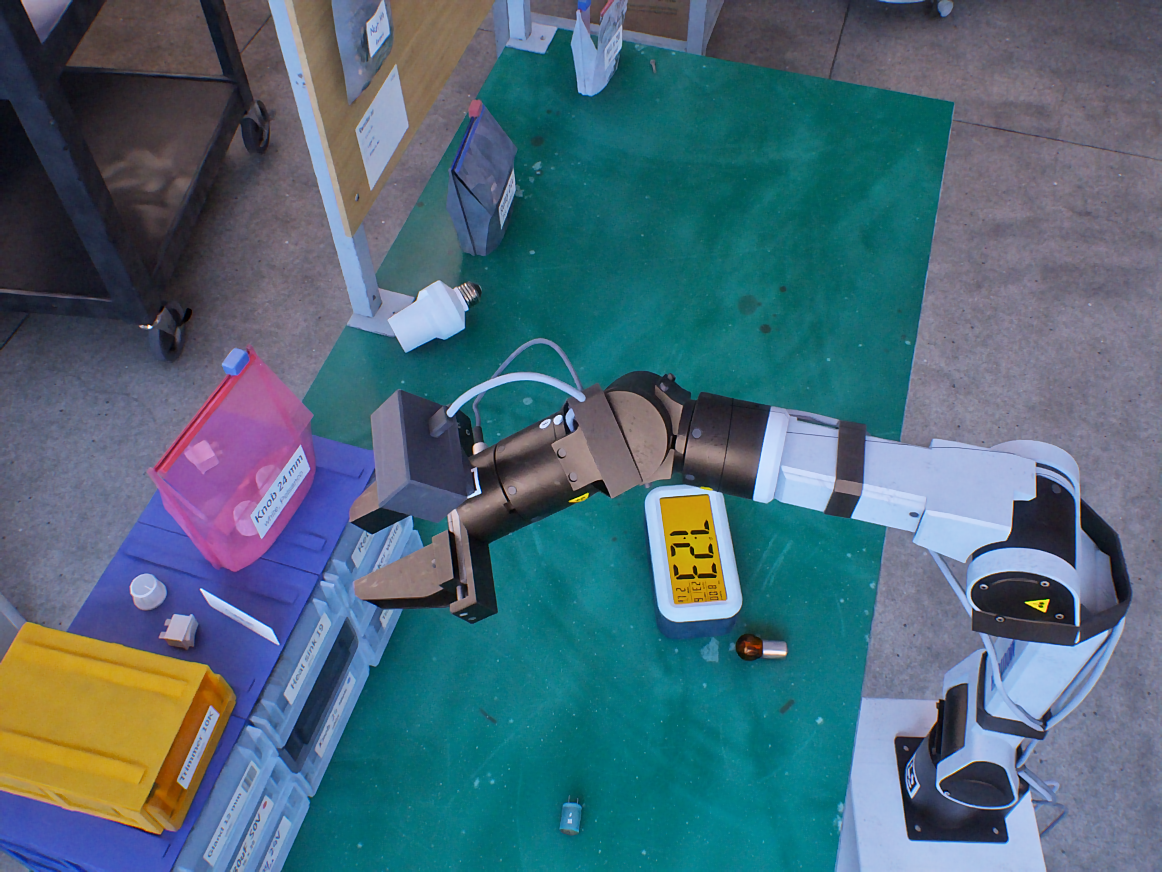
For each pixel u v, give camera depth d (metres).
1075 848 1.574
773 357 1.130
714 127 1.354
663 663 0.926
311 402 1.096
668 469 0.650
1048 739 1.670
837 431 0.643
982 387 2.082
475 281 1.197
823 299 1.179
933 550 0.633
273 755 0.766
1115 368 2.109
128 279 1.893
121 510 1.921
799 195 1.279
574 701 0.906
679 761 0.876
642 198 1.277
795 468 0.627
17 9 1.517
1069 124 2.549
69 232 2.060
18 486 1.952
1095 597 0.648
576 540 0.999
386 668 0.924
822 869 0.827
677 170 1.306
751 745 0.884
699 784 0.865
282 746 0.775
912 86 2.637
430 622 0.950
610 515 1.015
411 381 1.112
